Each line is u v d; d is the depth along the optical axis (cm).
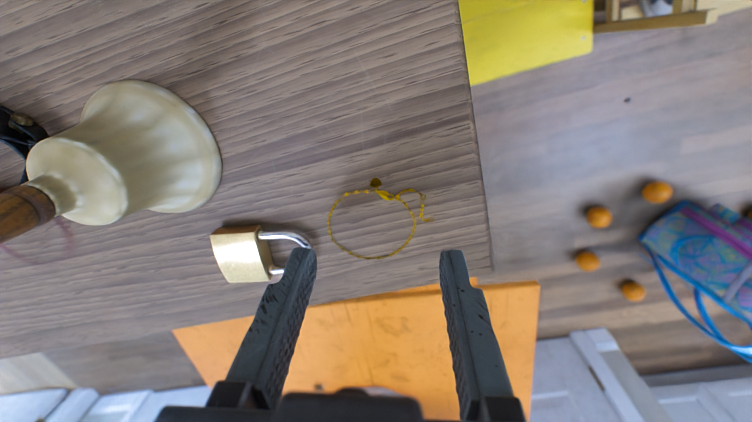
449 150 17.6
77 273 23.5
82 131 13.8
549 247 111.2
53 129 18.3
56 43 16.1
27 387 171.6
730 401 118.0
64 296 24.8
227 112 17.3
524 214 105.8
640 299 111.5
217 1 14.9
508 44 71.6
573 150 94.9
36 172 13.0
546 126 92.1
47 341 27.5
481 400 9.4
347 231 20.5
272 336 11.6
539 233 108.8
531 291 39.3
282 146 18.0
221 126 17.7
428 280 22.0
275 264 22.1
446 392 49.7
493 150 96.3
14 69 16.9
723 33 79.1
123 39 15.9
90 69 16.6
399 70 15.8
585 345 122.7
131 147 14.6
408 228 20.1
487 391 9.6
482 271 21.4
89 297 24.7
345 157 18.1
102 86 17.0
